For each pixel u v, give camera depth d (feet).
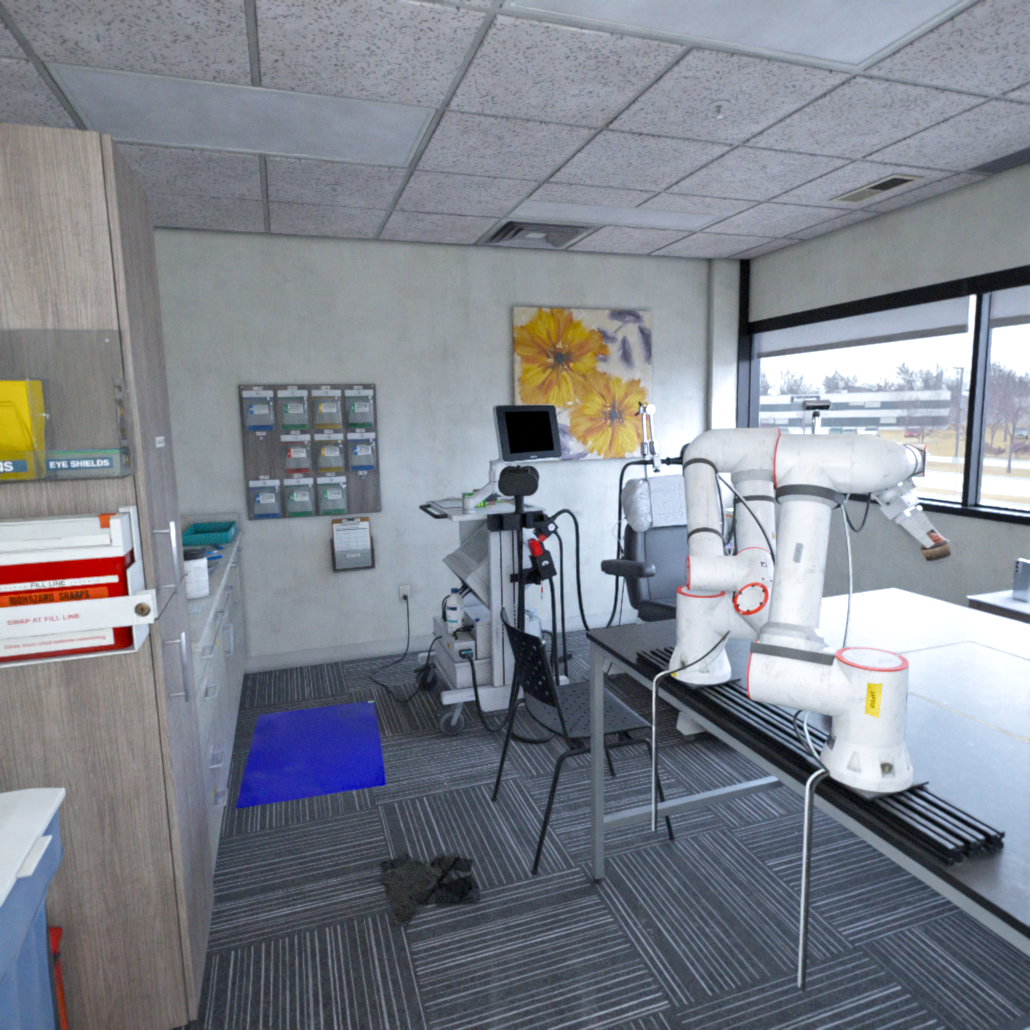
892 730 3.849
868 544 13.379
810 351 14.664
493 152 9.110
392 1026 5.756
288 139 8.608
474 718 11.547
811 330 14.621
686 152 9.271
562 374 15.023
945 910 6.933
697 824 8.461
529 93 7.455
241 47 6.402
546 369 14.890
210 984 6.226
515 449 10.867
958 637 6.699
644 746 10.455
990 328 10.940
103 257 4.612
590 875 7.575
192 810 5.928
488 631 11.139
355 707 12.076
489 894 7.311
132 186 5.176
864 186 10.820
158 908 5.262
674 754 10.192
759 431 5.692
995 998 5.896
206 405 12.963
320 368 13.532
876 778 3.842
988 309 11.011
